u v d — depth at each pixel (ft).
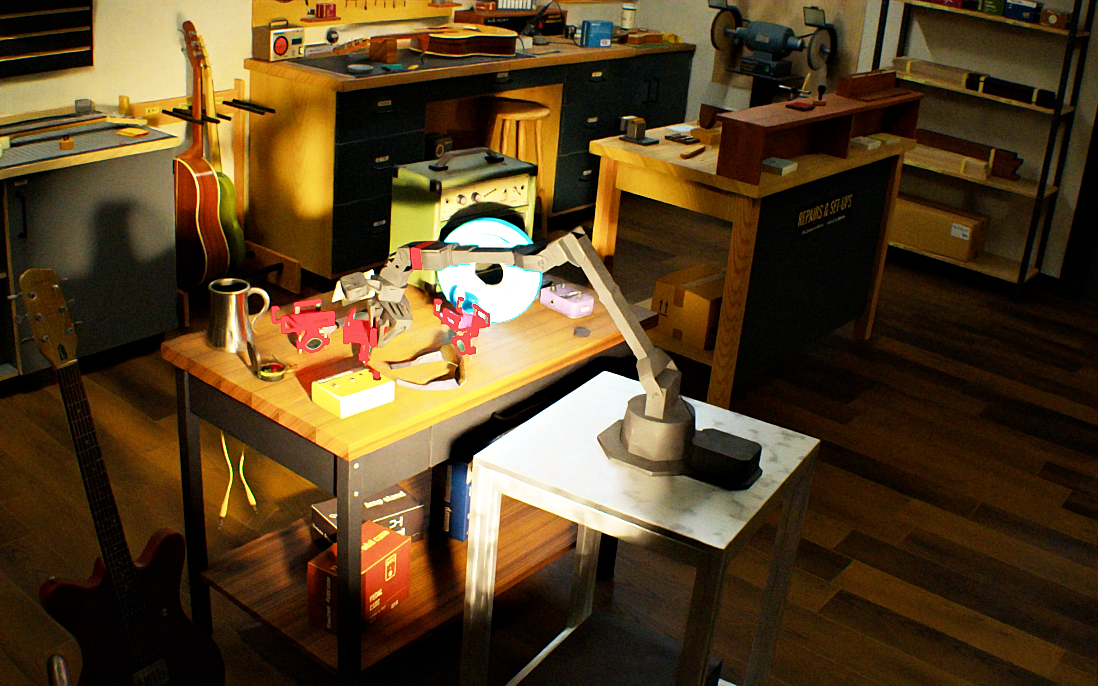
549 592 9.756
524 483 6.490
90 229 12.203
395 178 8.919
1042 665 9.170
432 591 8.574
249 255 15.960
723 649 9.187
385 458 7.135
